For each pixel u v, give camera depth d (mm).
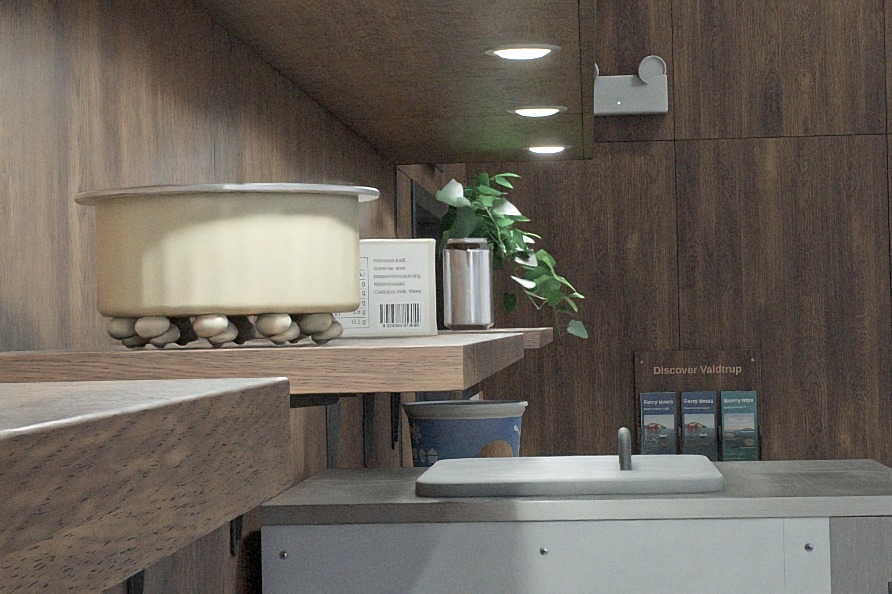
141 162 1707
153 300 1148
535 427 6318
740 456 6231
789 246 6277
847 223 6267
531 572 2127
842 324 6264
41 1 1404
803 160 6277
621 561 2121
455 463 2491
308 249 1158
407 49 2305
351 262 1190
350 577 2138
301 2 1955
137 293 1153
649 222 6304
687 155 6299
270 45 2248
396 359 1109
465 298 2839
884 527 2105
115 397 350
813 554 2109
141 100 1713
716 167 6293
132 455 305
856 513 2104
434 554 2133
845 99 6272
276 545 2143
